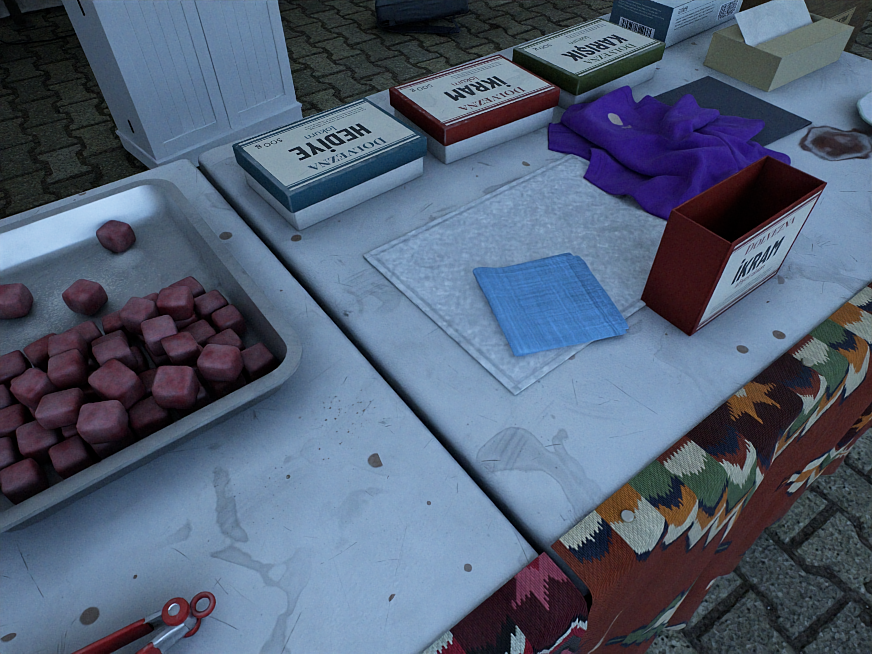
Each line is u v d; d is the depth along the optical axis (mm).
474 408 504
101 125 2308
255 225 692
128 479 461
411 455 474
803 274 616
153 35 1805
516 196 708
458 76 812
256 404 508
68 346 491
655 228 665
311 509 443
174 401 466
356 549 422
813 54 900
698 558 583
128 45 1771
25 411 479
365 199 704
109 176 2070
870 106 826
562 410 502
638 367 534
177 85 1933
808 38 896
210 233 602
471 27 2952
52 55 2738
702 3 987
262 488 455
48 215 624
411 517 438
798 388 514
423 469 465
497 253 637
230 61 2018
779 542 1186
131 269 622
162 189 660
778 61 857
